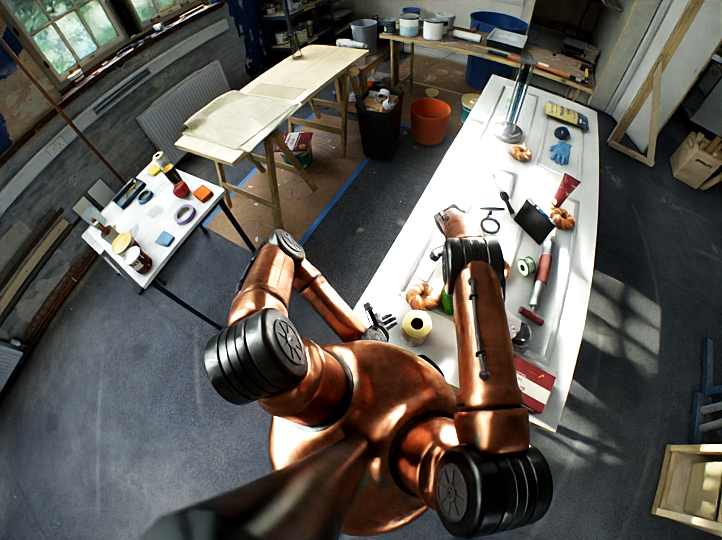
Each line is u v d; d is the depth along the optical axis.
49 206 1.642
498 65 2.531
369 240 2.004
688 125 2.501
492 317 0.358
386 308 0.963
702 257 1.676
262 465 1.371
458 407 0.328
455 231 0.493
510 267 0.989
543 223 0.952
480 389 0.309
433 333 0.909
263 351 0.327
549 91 2.880
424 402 0.459
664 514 0.887
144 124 2.032
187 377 1.633
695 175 1.947
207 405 1.544
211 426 1.483
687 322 1.458
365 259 1.936
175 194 1.285
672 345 1.407
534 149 1.288
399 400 0.468
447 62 3.273
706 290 1.540
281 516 0.072
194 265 2.035
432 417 0.439
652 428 1.199
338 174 2.337
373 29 2.114
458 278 0.418
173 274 2.015
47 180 1.558
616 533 0.968
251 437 1.448
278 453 0.446
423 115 2.477
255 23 2.535
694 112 2.443
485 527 0.220
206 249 2.095
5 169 1.250
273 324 0.363
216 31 2.223
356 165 2.372
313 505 0.094
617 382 1.373
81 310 1.934
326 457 0.182
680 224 1.851
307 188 2.290
